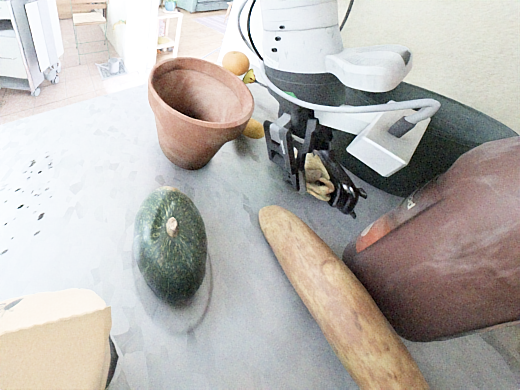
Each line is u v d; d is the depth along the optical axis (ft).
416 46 0.985
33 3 3.926
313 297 0.421
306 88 0.615
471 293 0.341
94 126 0.973
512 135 0.584
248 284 0.509
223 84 0.874
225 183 0.746
